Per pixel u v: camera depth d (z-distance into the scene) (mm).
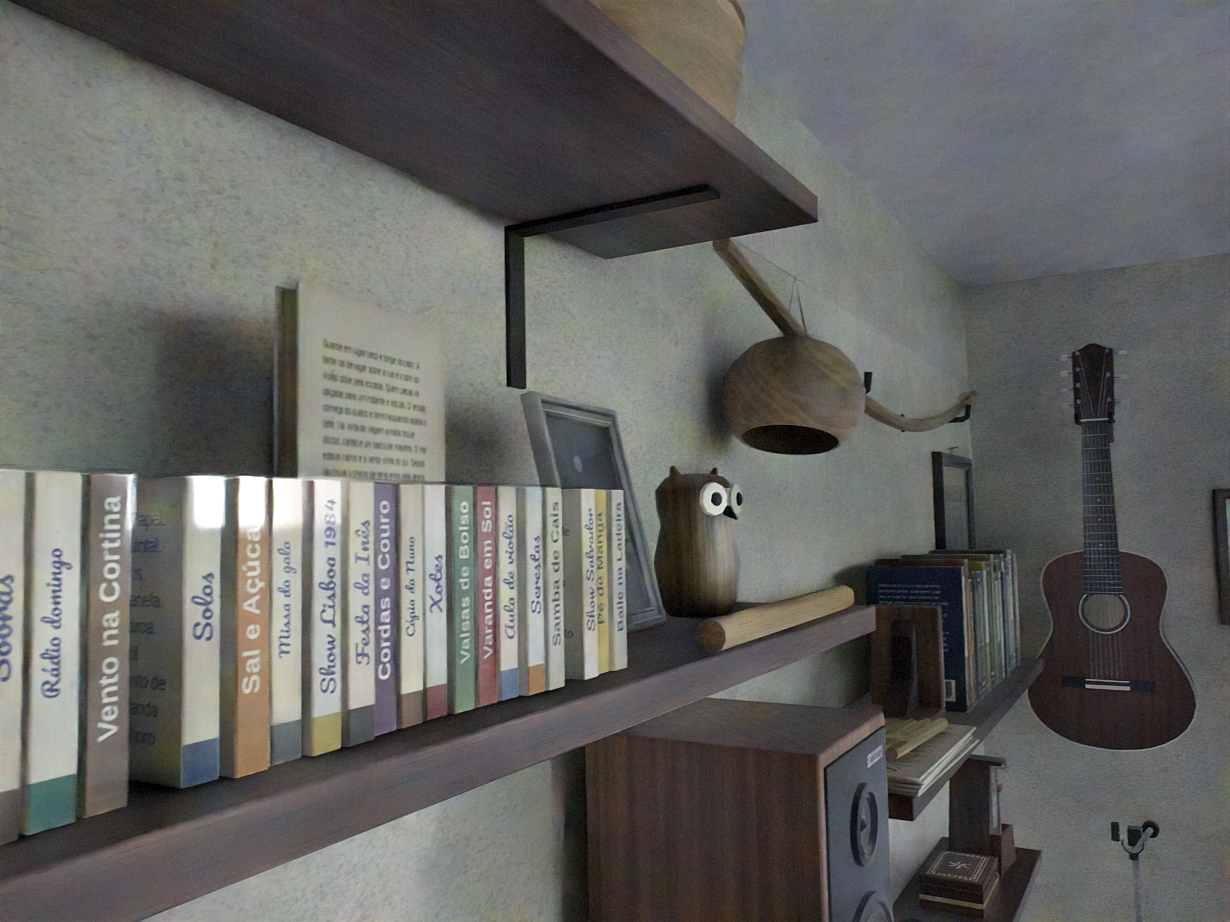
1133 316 2601
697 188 780
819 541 1591
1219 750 2458
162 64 559
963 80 1474
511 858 838
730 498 914
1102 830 2580
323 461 544
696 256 1232
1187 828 2484
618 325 1049
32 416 506
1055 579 2510
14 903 257
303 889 643
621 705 536
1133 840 2216
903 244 2208
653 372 1114
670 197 792
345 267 705
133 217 562
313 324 541
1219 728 2460
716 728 889
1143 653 2394
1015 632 1988
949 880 1747
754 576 1344
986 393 2779
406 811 386
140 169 567
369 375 586
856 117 1603
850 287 1822
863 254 1912
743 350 1351
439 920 756
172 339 580
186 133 595
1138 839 2211
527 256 906
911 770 1114
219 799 326
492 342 853
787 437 1282
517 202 813
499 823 826
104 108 550
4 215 499
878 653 1530
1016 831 2685
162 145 581
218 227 612
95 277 540
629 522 833
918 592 1573
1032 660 2055
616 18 697
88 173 540
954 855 1867
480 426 832
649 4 705
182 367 585
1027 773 2678
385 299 739
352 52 550
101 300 542
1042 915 2642
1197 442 2513
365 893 690
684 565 891
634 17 701
